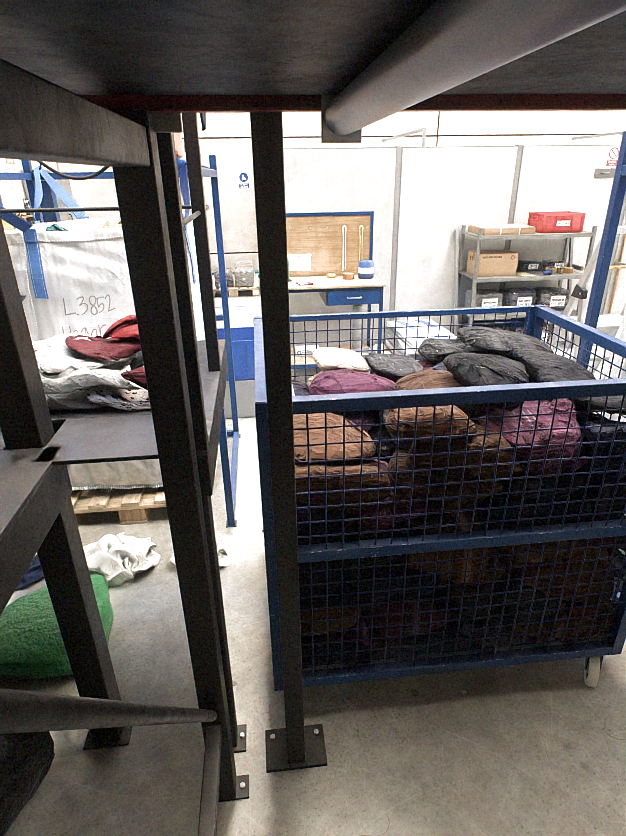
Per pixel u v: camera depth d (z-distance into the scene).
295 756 1.698
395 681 2.001
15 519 1.057
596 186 5.150
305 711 1.895
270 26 0.480
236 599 2.403
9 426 1.286
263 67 0.658
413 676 2.020
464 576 1.675
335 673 1.807
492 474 1.563
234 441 3.735
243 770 1.709
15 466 1.227
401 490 1.586
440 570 1.696
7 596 1.004
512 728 1.825
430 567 1.691
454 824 1.558
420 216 5.087
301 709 1.608
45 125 0.435
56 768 1.724
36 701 0.398
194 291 2.706
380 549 1.586
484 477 1.566
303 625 1.729
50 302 2.475
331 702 1.925
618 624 1.850
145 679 2.026
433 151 4.859
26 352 1.258
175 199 1.045
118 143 0.673
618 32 0.521
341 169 4.838
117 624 2.279
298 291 4.494
